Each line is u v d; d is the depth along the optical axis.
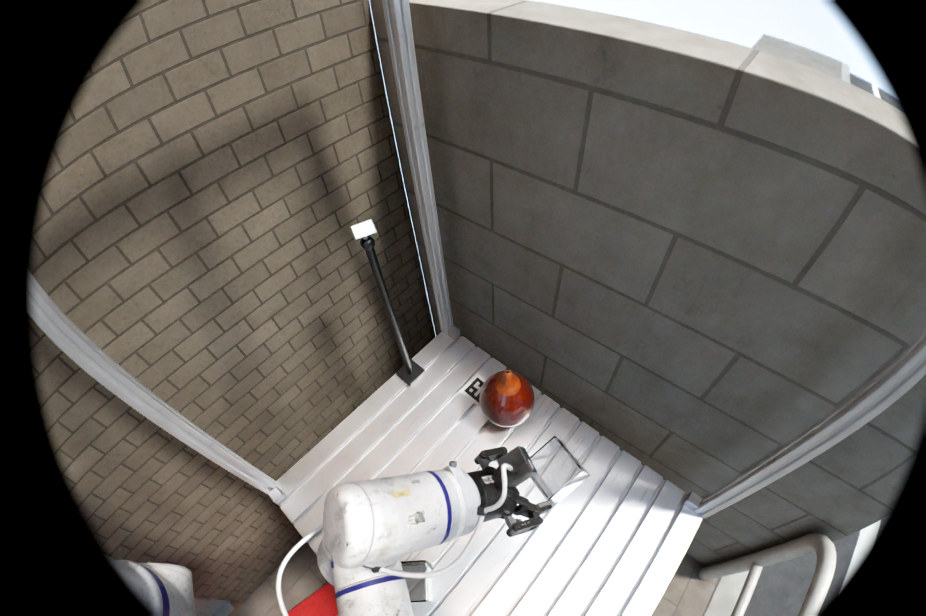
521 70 0.637
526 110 0.682
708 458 0.977
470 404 1.062
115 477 0.727
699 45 0.499
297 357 1.044
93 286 0.568
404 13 0.574
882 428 0.593
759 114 0.462
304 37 0.670
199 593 1.108
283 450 1.167
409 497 0.485
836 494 0.755
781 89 0.428
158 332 0.700
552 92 0.629
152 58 0.495
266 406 1.028
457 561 0.527
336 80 0.766
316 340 1.074
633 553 0.820
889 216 0.423
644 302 0.792
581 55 0.560
